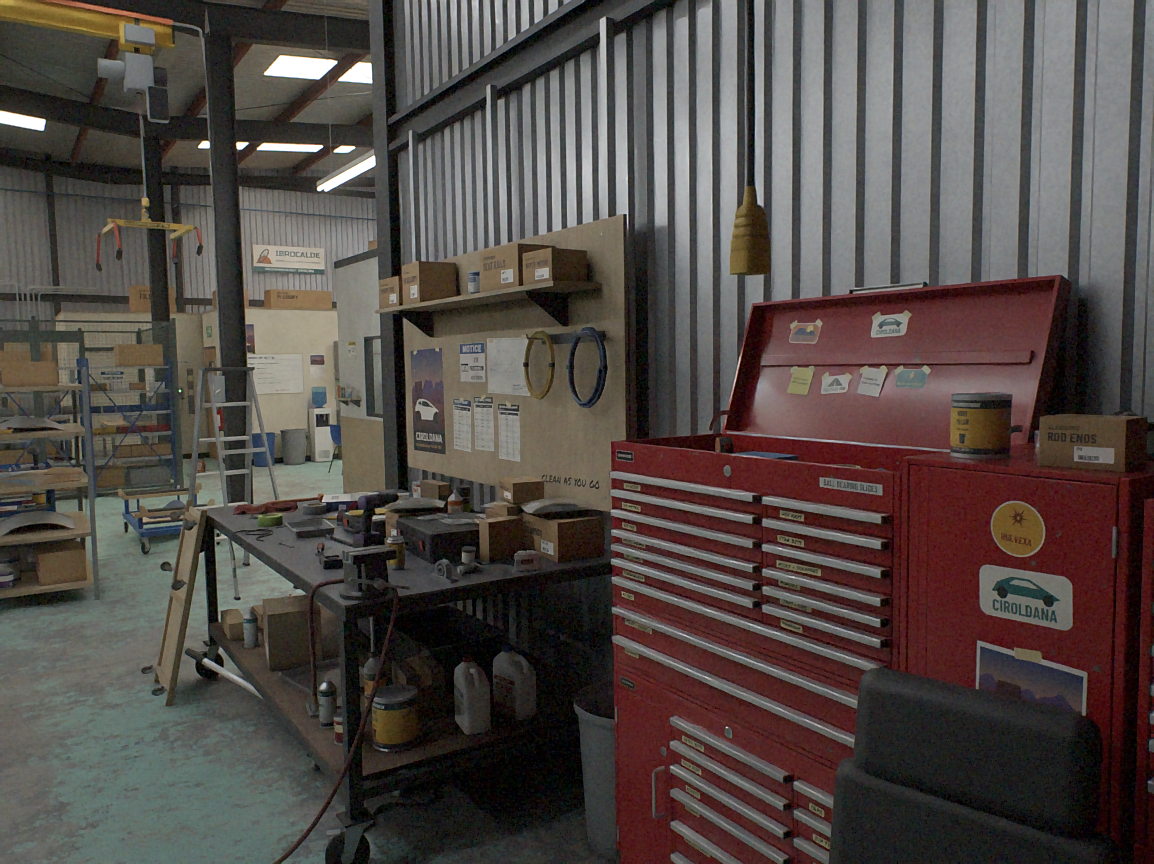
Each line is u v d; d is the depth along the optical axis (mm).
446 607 4431
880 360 2546
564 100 4083
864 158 2714
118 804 3531
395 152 5676
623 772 2739
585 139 3924
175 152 17666
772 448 2737
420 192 5442
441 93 5092
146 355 12336
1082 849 1381
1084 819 1380
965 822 1495
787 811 2159
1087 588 1490
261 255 19927
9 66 12747
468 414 4766
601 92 3616
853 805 1626
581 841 3197
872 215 2676
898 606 1856
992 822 1469
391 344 5754
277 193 20146
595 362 3729
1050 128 2219
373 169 20110
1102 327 2142
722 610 2316
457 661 3849
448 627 4426
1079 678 1509
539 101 4228
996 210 2349
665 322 3528
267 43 10175
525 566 3321
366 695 3503
